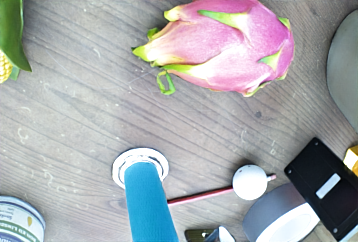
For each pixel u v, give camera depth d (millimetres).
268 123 290
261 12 151
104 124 233
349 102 228
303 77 270
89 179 261
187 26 150
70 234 301
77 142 235
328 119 320
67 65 195
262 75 165
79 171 253
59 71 195
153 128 251
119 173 260
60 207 271
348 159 390
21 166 228
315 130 323
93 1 174
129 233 327
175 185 300
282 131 304
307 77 271
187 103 247
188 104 248
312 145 324
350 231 225
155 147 263
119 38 197
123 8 185
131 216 206
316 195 284
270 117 286
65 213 278
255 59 153
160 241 176
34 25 167
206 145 281
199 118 260
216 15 144
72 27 180
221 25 145
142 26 197
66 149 235
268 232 338
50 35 177
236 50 148
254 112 275
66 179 253
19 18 140
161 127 253
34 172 237
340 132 346
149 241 176
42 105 205
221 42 146
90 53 196
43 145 225
